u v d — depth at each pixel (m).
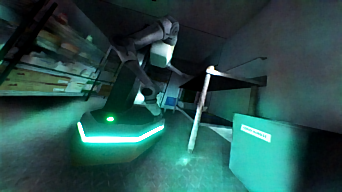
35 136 0.391
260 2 0.805
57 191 0.217
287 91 0.482
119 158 0.308
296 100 0.439
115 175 0.281
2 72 0.655
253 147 0.332
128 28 1.456
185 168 0.359
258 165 0.302
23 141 0.352
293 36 0.535
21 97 0.922
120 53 0.313
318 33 0.439
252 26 0.897
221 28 1.148
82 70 1.434
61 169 0.270
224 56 1.240
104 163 0.292
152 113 0.327
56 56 1.160
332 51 0.382
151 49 0.511
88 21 1.397
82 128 0.328
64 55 1.239
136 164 0.337
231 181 0.336
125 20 1.297
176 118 1.202
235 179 0.348
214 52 1.629
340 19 0.388
